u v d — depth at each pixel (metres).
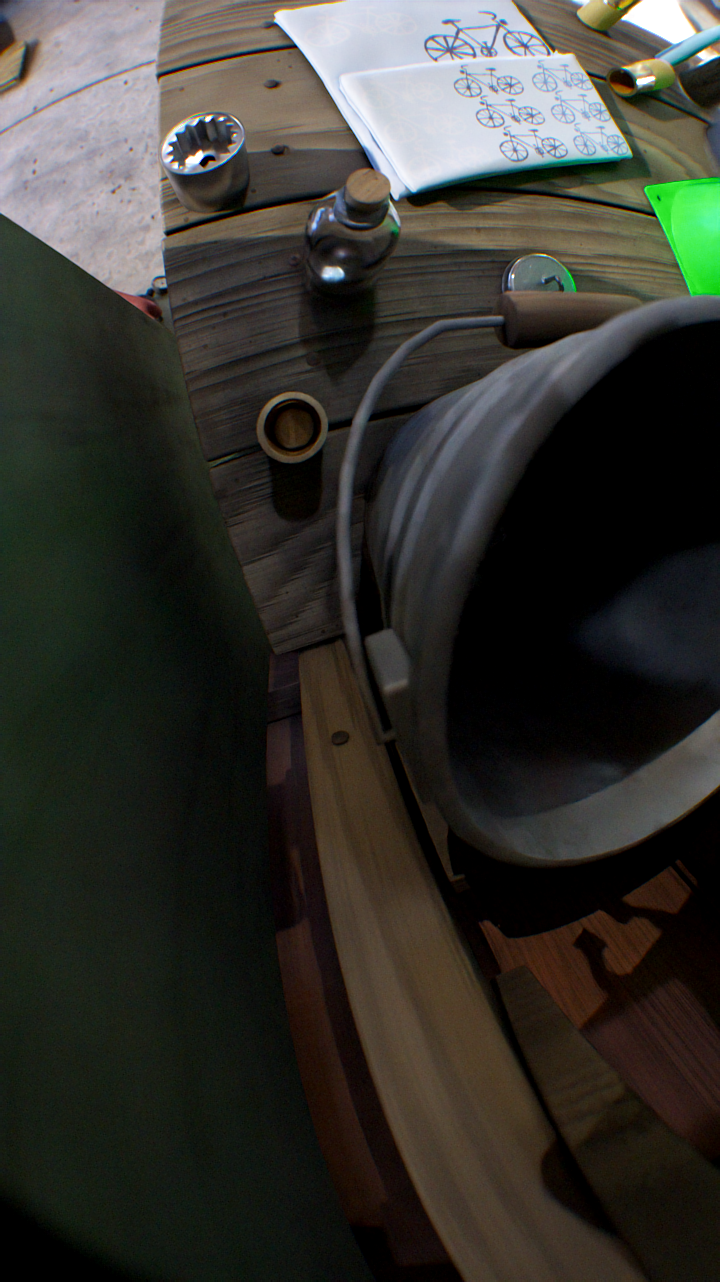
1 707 0.067
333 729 0.193
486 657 0.266
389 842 0.135
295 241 0.163
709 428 0.166
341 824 0.144
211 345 0.173
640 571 0.257
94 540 0.139
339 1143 0.106
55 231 0.452
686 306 0.068
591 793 0.174
